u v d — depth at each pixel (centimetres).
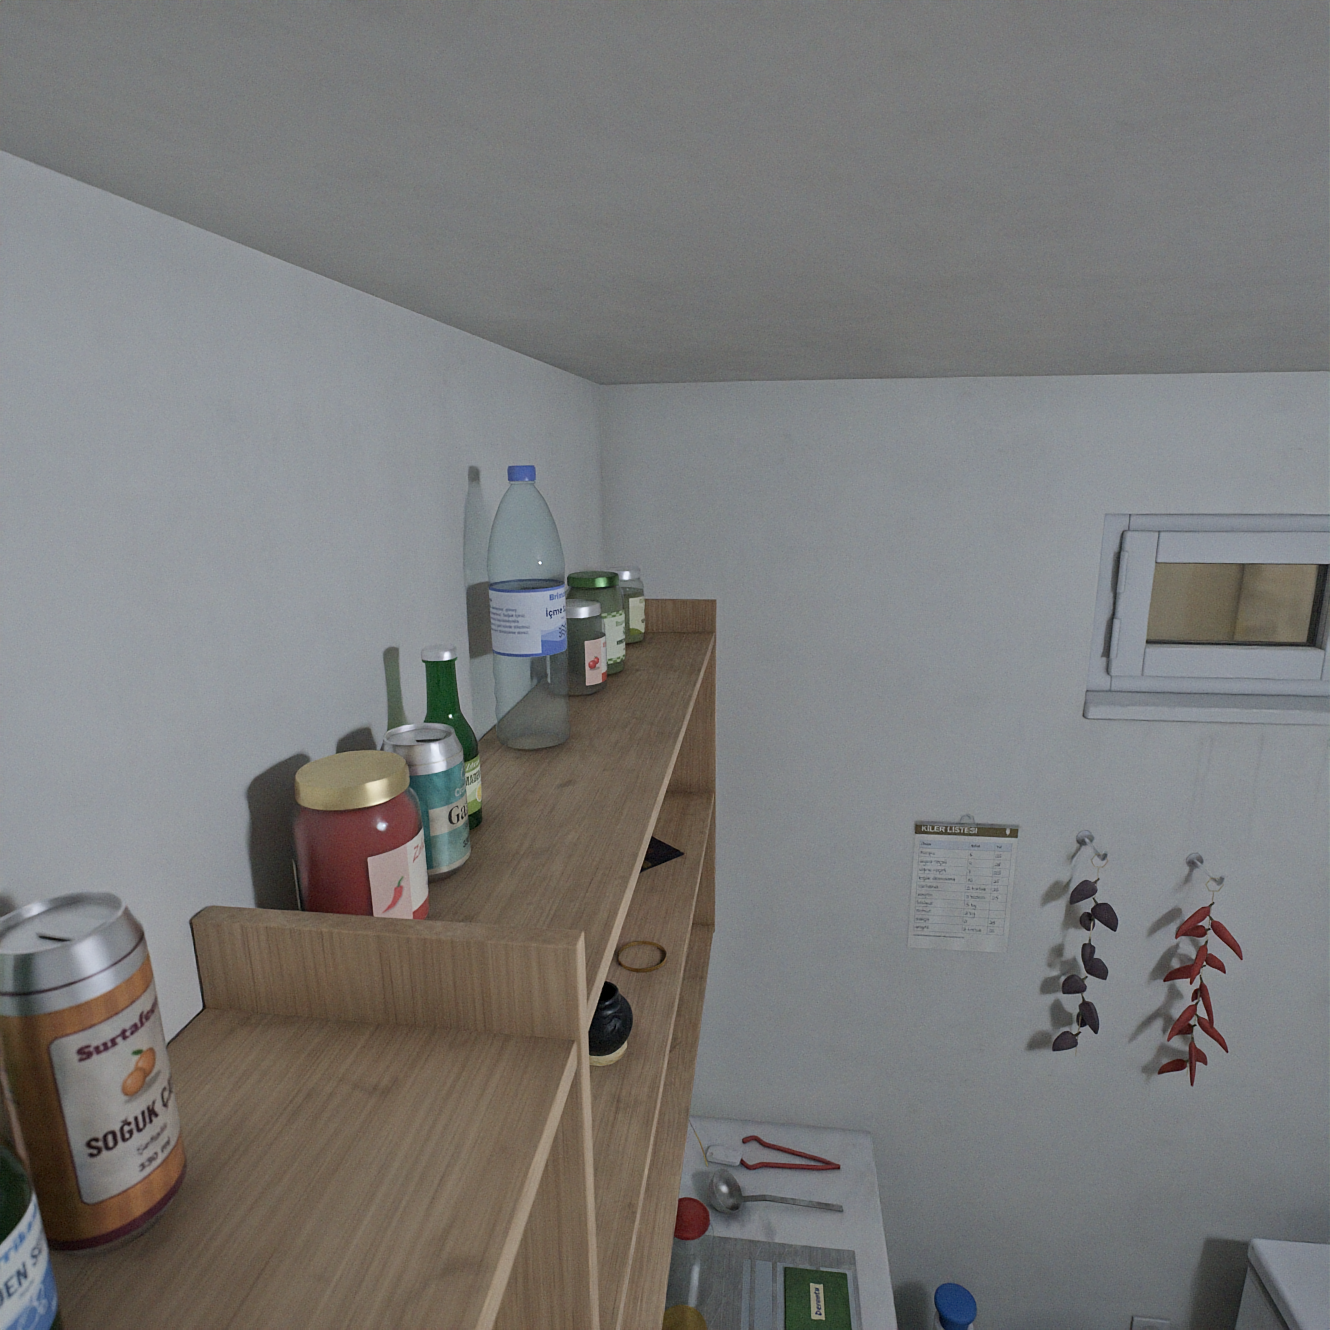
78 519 41.3
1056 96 32.7
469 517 95.3
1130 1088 184.4
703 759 164.1
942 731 171.6
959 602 165.2
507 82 31.0
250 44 27.8
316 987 49.7
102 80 30.1
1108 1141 188.2
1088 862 173.8
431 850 64.8
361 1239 35.8
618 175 41.6
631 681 124.5
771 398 161.0
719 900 187.0
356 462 69.1
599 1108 85.4
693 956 161.5
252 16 26.0
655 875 133.1
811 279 67.1
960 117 34.7
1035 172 41.6
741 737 177.6
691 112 34.0
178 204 44.9
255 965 49.9
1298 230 52.8
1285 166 40.8
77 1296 33.3
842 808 178.2
